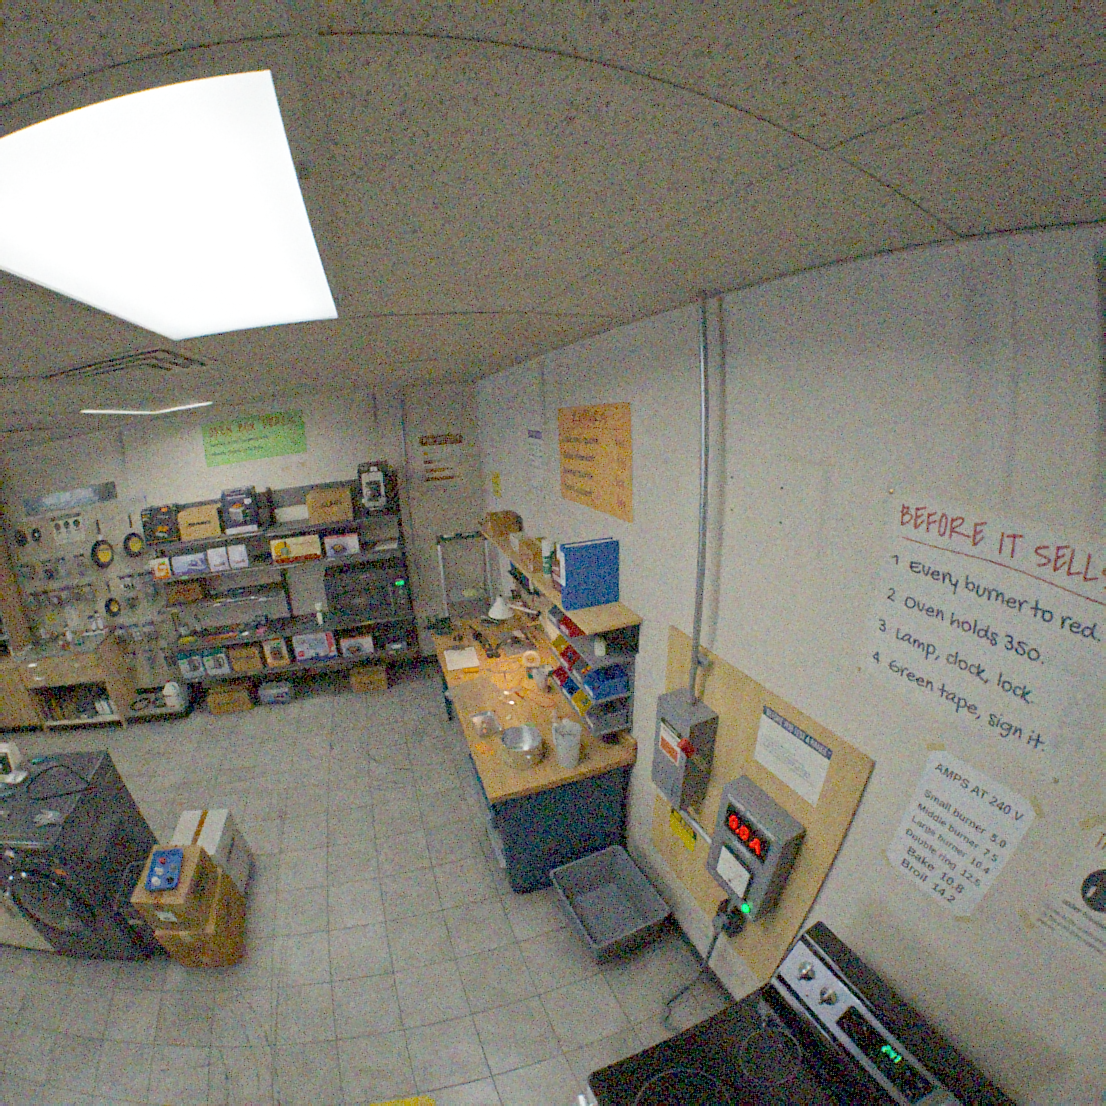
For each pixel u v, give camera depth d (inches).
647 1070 28.52
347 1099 41.60
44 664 115.71
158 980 52.92
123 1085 28.58
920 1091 16.05
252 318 44.55
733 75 12.37
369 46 10.13
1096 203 11.47
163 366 54.04
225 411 143.05
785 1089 23.70
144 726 136.96
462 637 137.04
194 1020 47.70
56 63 4.92
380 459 168.56
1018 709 23.90
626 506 78.88
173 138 12.02
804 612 45.50
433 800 118.48
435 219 27.16
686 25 9.89
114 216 15.83
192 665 144.10
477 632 137.35
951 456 28.33
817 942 31.97
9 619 111.70
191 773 117.83
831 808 41.42
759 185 21.69
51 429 86.37
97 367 43.77
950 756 29.36
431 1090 45.75
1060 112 7.32
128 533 136.78
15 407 48.92
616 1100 25.73
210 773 119.43
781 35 9.54
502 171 21.35
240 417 145.72
